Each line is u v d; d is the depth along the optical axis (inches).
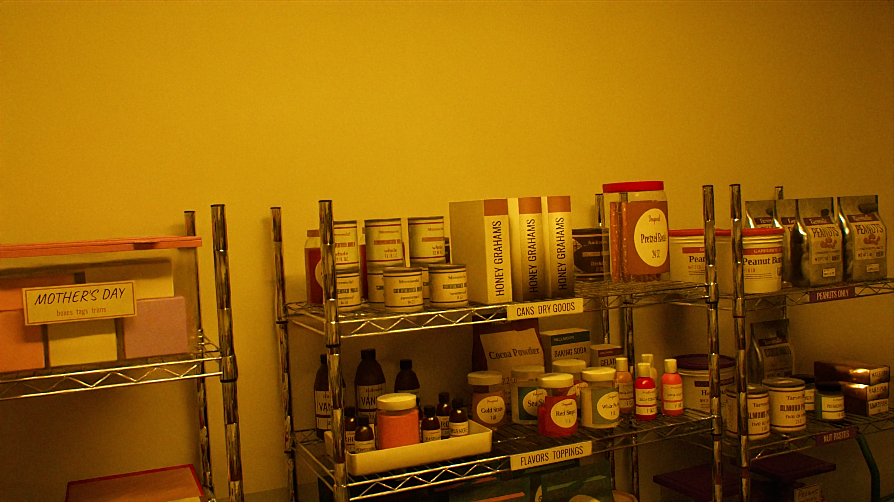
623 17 89.80
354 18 77.45
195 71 71.70
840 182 103.72
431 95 80.78
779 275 76.87
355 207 77.85
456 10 81.69
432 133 80.89
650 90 91.43
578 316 88.13
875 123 106.16
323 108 76.41
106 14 68.67
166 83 70.74
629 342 88.40
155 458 70.93
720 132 95.60
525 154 85.15
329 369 58.02
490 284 64.14
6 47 65.67
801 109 100.76
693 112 93.93
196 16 71.64
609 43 89.11
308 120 75.86
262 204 74.30
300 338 75.93
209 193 72.39
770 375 91.27
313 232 69.13
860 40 104.80
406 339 80.18
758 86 97.86
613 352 82.32
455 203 68.58
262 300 74.45
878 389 82.44
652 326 92.12
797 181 100.69
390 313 61.39
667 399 72.98
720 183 95.73
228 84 72.87
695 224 94.33
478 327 78.30
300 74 75.48
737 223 72.61
